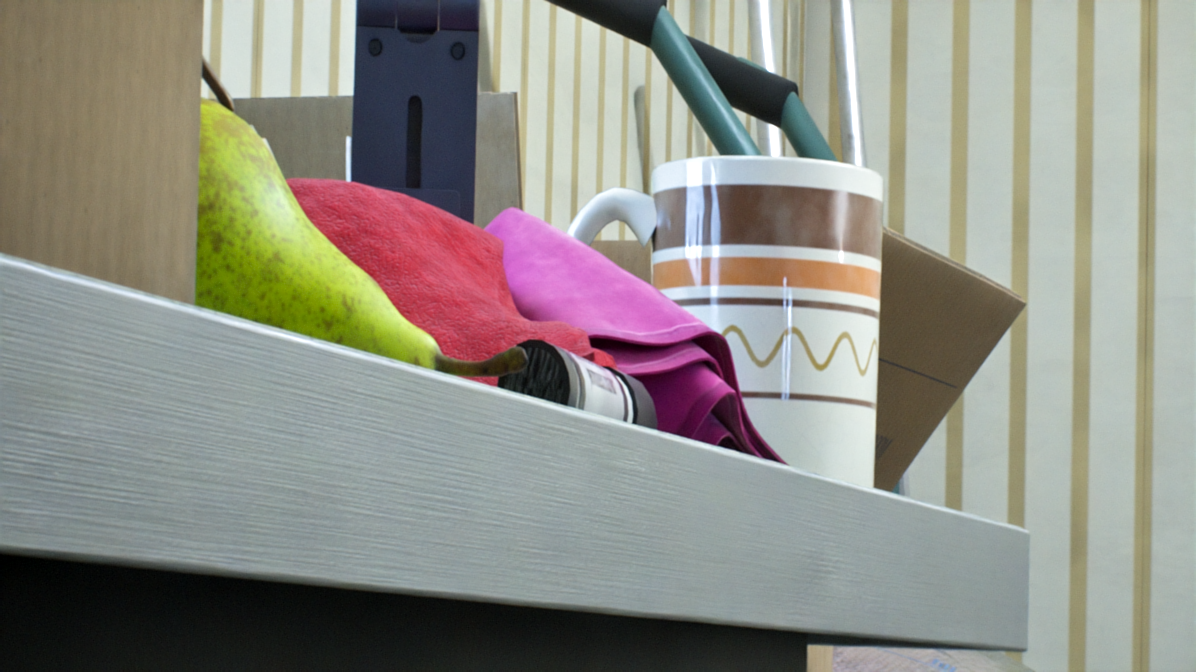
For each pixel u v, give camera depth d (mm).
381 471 646
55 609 665
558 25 2843
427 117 1140
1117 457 3469
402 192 1136
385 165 1138
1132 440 3466
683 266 1190
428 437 669
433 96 1140
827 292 1183
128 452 543
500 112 1377
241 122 826
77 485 526
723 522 864
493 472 704
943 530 1103
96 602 682
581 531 758
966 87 3543
